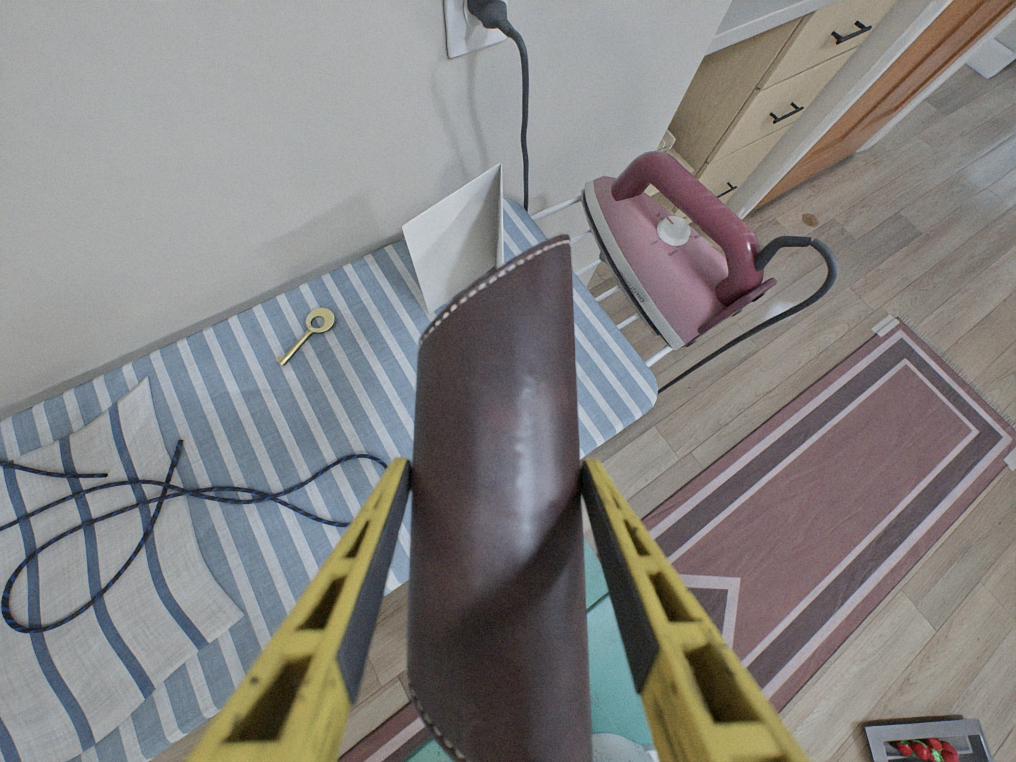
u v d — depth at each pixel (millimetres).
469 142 464
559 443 99
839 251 1669
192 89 277
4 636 320
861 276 1631
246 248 413
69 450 371
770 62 866
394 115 381
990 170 1929
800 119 1218
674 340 450
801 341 1496
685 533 1212
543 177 609
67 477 361
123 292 377
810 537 1237
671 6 463
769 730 51
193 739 958
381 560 79
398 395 416
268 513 367
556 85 465
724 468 1293
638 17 449
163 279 389
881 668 1129
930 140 1973
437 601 88
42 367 396
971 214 1811
